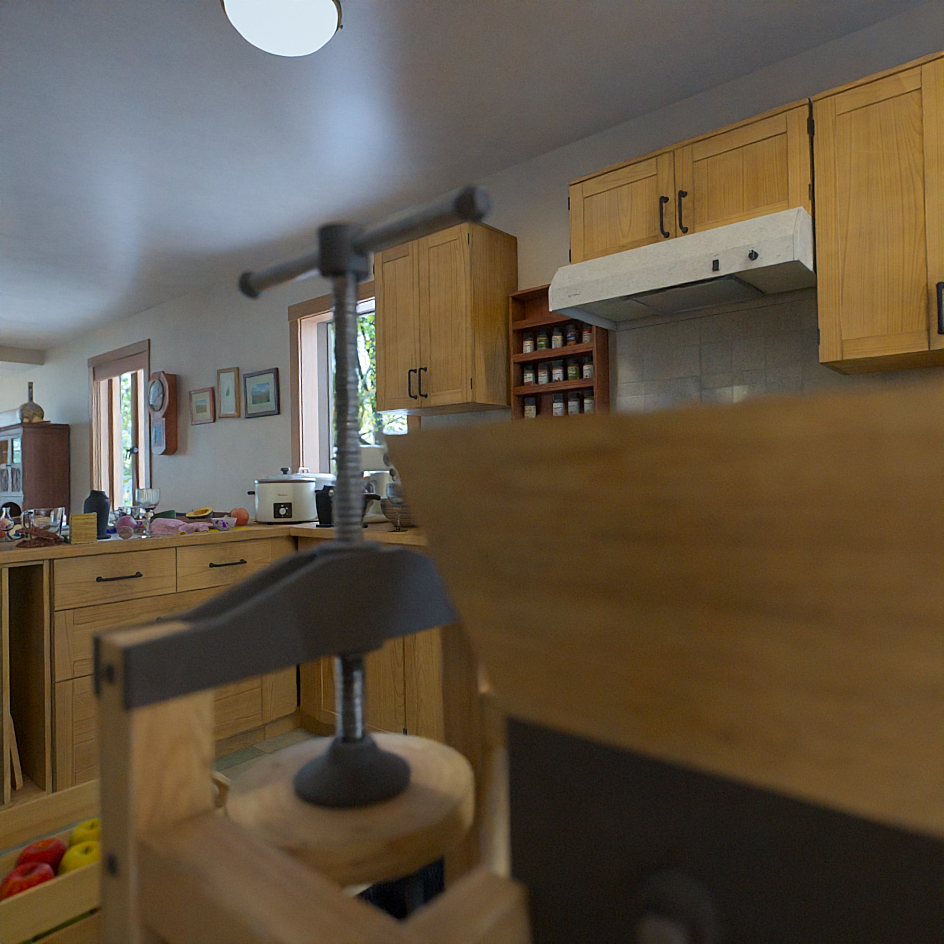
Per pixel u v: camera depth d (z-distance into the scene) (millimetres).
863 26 1977
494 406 2751
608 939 381
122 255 3864
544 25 1946
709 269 1827
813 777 308
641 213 2115
